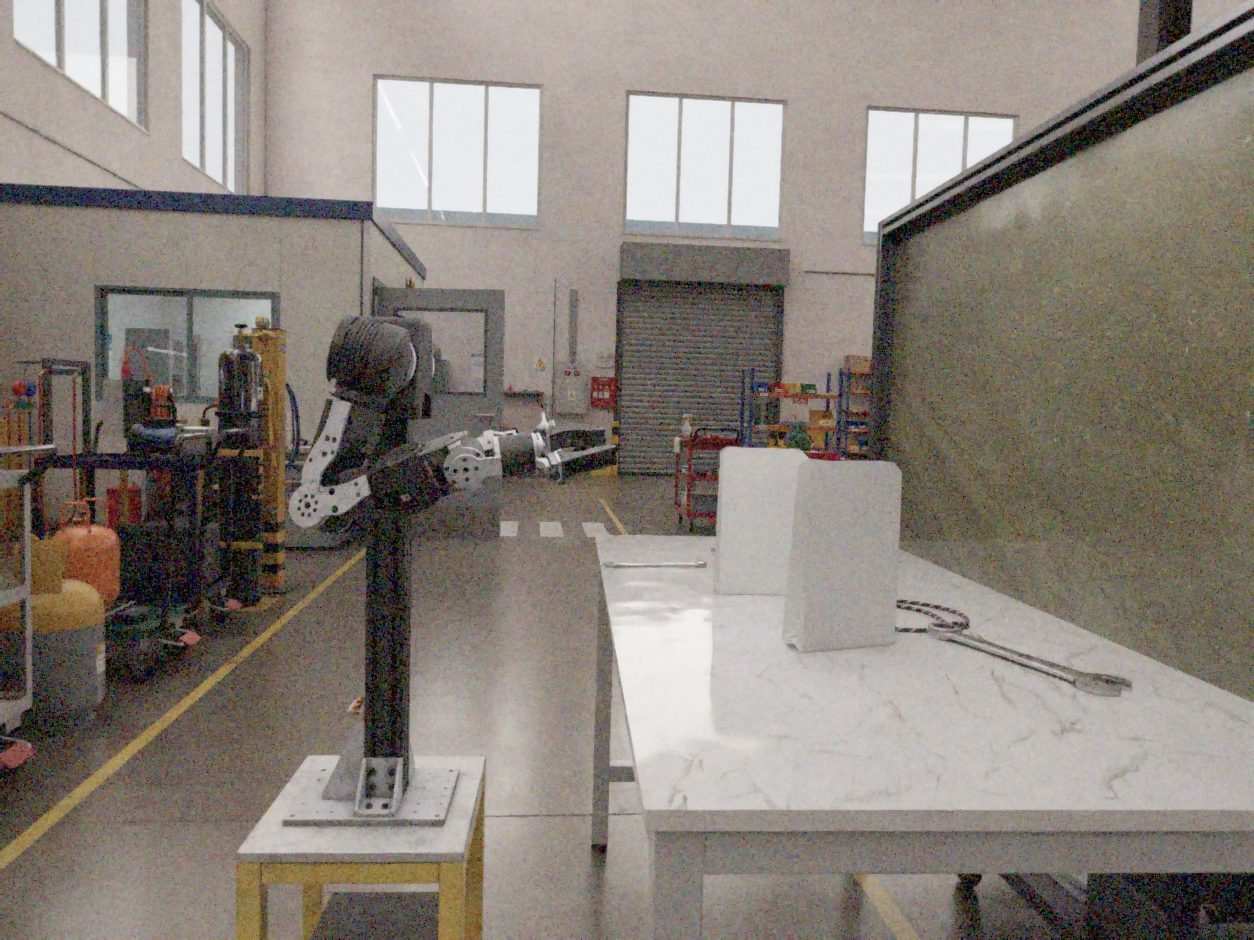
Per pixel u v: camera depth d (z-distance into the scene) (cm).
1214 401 114.0
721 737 90.1
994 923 204.5
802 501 124.5
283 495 542.9
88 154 893.0
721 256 1504.9
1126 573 131.1
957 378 190.3
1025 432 161.2
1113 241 136.2
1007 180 170.3
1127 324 132.3
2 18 746.2
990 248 176.6
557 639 442.8
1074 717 99.3
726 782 79.2
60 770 272.8
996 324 173.3
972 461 182.2
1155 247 126.3
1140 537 128.1
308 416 742.9
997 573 170.4
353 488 122.2
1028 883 184.5
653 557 198.3
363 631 447.5
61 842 229.2
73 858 221.5
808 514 124.7
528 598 535.0
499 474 120.9
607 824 231.7
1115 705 103.9
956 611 148.9
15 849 224.9
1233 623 109.8
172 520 355.6
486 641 435.2
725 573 160.4
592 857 229.3
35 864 218.2
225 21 1283.6
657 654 120.0
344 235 736.6
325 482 131.1
